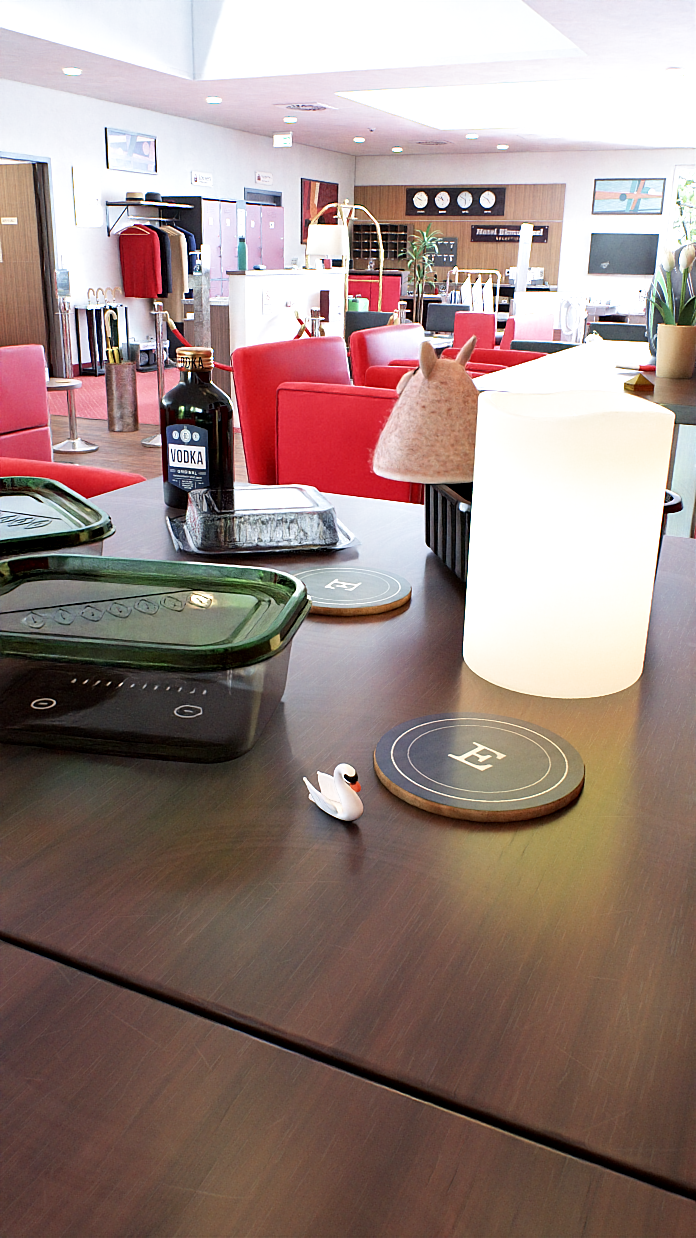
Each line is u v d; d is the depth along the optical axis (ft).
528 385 5.965
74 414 21.788
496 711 1.669
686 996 1.028
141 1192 0.802
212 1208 0.789
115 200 35.393
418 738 1.532
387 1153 0.841
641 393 5.707
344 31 27.553
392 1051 0.950
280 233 41.772
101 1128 0.860
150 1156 0.834
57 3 24.457
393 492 6.738
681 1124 0.874
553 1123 0.873
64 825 1.315
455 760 1.468
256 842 1.285
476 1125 0.870
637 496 1.610
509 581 1.681
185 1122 0.868
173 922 1.128
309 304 27.069
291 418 6.946
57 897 1.168
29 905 1.153
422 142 44.694
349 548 2.580
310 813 1.354
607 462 1.571
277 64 28.637
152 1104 0.886
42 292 33.531
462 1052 0.951
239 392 7.078
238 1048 0.951
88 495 3.925
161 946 1.089
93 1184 0.808
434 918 1.144
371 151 49.333
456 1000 1.018
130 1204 0.791
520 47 25.773
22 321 34.223
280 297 25.604
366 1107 0.887
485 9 25.853
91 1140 0.848
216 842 1.284
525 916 1.150
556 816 1.358
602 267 47.785
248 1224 0.777
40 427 18.516
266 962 1.067
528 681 1.714
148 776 1.442
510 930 1.125
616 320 48.399
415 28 26.733
